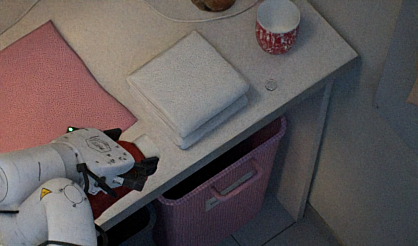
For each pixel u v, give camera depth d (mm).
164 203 2202
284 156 2505
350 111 2111
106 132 1511
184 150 1807
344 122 2170
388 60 1769
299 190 2550
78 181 1385
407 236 2216
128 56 1902
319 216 2638
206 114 1750
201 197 2280
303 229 2706
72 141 1415
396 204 2172
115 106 1846
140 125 1832
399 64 1742
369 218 2354
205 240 2588
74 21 1942
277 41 1837
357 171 2260
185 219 2336
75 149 1379
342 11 1886
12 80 1877
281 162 2549
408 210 2134
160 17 1943
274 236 2698
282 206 2739
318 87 1893
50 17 1947
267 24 1915
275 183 2685
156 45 1913
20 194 1281
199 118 1745
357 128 2129
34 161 1305
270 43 1848
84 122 1832
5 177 1270
